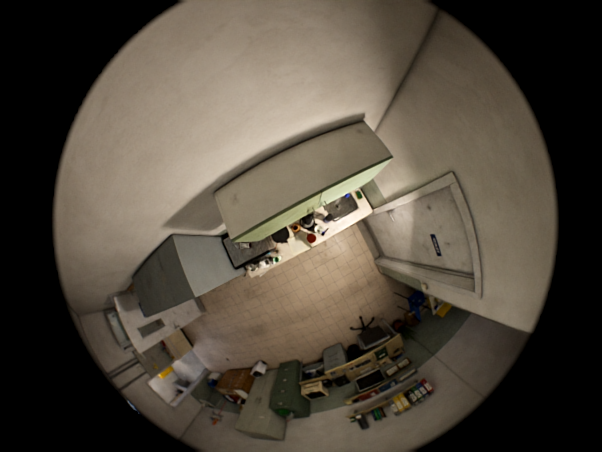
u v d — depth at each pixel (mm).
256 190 709
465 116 247
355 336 2321
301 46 209
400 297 2387
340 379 1495
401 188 1045
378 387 1021
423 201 1001
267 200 701
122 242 388
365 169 710
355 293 2442
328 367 1699
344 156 719
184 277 732
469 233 493
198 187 601
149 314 686
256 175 719
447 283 792
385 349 1571
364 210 1709
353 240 2558
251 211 697
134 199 322
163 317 1307
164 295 715
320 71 330
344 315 2394
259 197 704
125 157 175
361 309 2397
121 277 563
